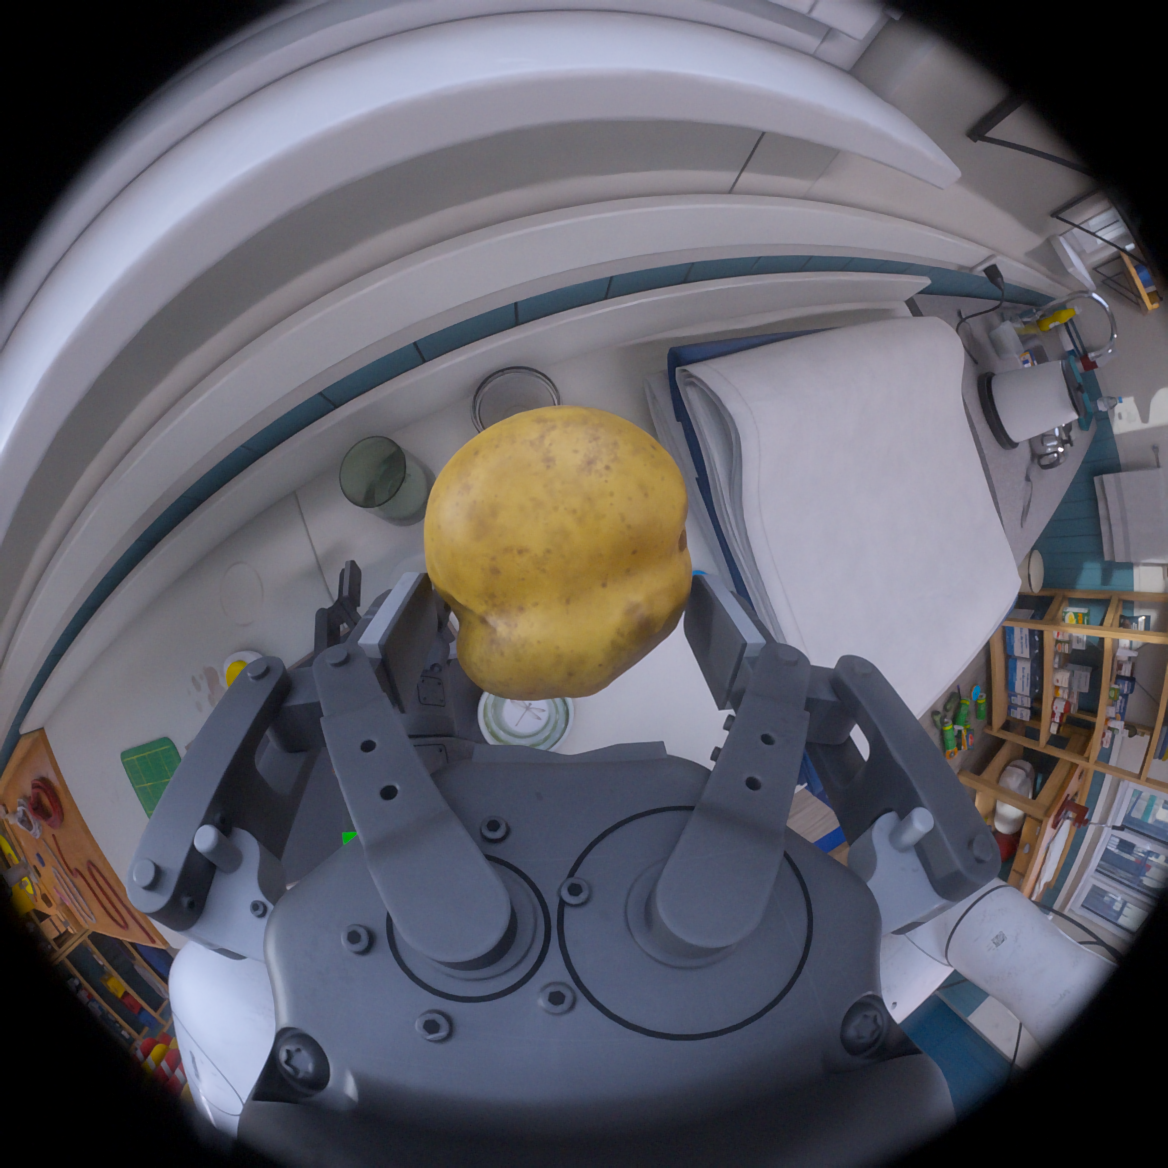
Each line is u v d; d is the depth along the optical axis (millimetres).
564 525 83
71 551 153
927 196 193
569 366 394
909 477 403
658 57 58
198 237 53
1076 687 1033
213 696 349
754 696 61
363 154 65
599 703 407
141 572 262
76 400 57
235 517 323
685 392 318
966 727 1561
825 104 69
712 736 424
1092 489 831
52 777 263
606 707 408
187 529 273
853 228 253
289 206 69
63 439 95
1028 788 1256
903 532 406
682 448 378
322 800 367
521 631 91
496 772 53
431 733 222
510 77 55
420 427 377
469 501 83
